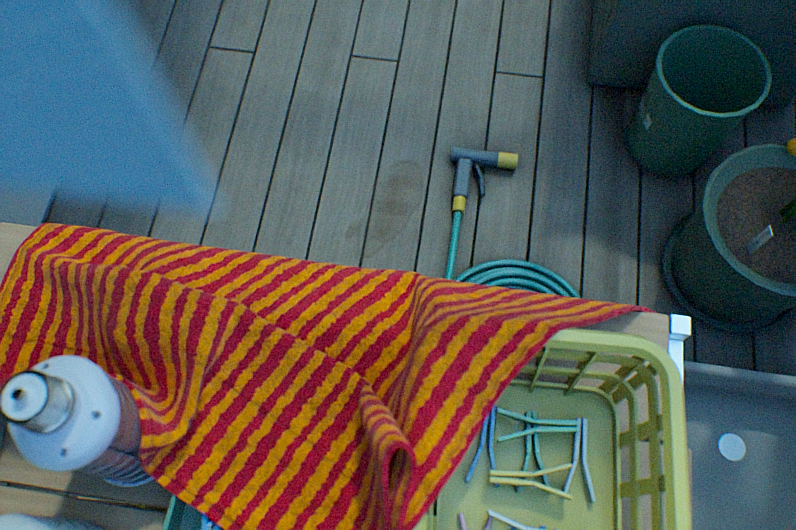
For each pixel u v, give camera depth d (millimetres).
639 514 493
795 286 1258
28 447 423
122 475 501
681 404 473
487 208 1605
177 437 498
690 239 1399
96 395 435
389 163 1652
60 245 615
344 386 536
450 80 1740
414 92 1727
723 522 1310
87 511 535
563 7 1823
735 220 1316
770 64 1561
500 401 559
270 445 522
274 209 1609
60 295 590
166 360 534
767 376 1312
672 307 1511
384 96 1724
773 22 1448
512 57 1765
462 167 1609
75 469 444
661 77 1402
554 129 1683
